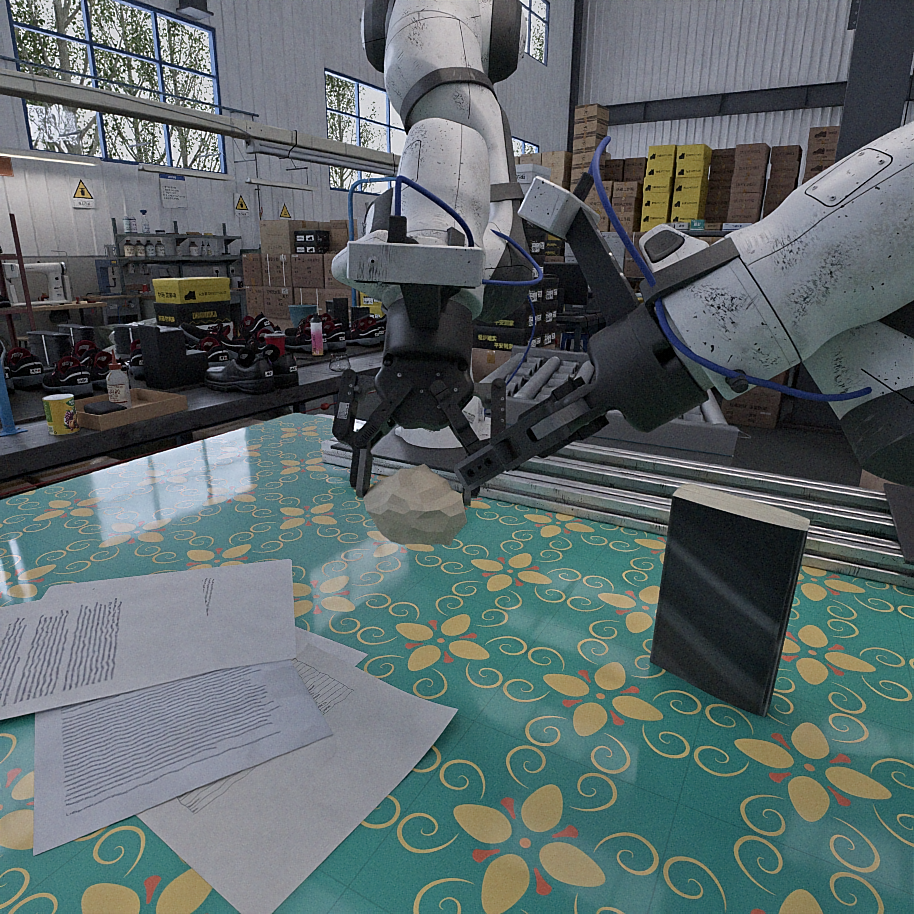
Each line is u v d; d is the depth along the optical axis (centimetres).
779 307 32.4
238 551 80.5
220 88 755.3
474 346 326.6
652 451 192.4
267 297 609.3
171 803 43.1
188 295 311.8
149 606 67.2
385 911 36.2
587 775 46.1
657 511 85.6
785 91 1382.7
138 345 248.1
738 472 100.0
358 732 50.0
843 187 30.9
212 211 775.4
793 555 47.7
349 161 306.7
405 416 50.0
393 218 40.4
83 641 60.8
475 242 51.5
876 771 46.3
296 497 98.6
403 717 51.7
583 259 39.0
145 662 57.8
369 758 47.4
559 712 52.5
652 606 68.7
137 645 60.4
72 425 169.8
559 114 1578.2
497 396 50.0
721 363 34.5
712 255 34.5
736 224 543.2
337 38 901.3
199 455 118.7
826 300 32.1
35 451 157.8
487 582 73.5
